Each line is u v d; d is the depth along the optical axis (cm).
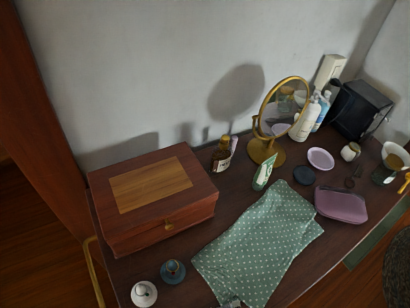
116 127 46.1
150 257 42.5
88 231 62.8
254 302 38.6
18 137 33.5
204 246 45.3
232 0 38.7
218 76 50.5
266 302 38.7
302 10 48.0
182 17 36.7
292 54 57.3
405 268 118.1
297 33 52.6
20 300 88.4
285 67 59.7
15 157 35.5
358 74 83.8
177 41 39.6
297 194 56.1
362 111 65.0
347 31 61.7
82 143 44.1
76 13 28.0
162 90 45.7
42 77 31.4
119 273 39.6
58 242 110.0
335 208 50.0
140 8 32.2
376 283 111.8
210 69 48.0
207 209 45.4
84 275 101.5
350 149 64.4
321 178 60.8
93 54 33.5
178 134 57.3
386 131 80.4
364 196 58.0
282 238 47.9
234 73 52.3
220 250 44.5
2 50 24.5
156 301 37.2
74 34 29.8
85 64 33.9
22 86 28.8
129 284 38.5
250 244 46.3
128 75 39.5
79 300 93.4
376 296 107.0
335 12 53.4
